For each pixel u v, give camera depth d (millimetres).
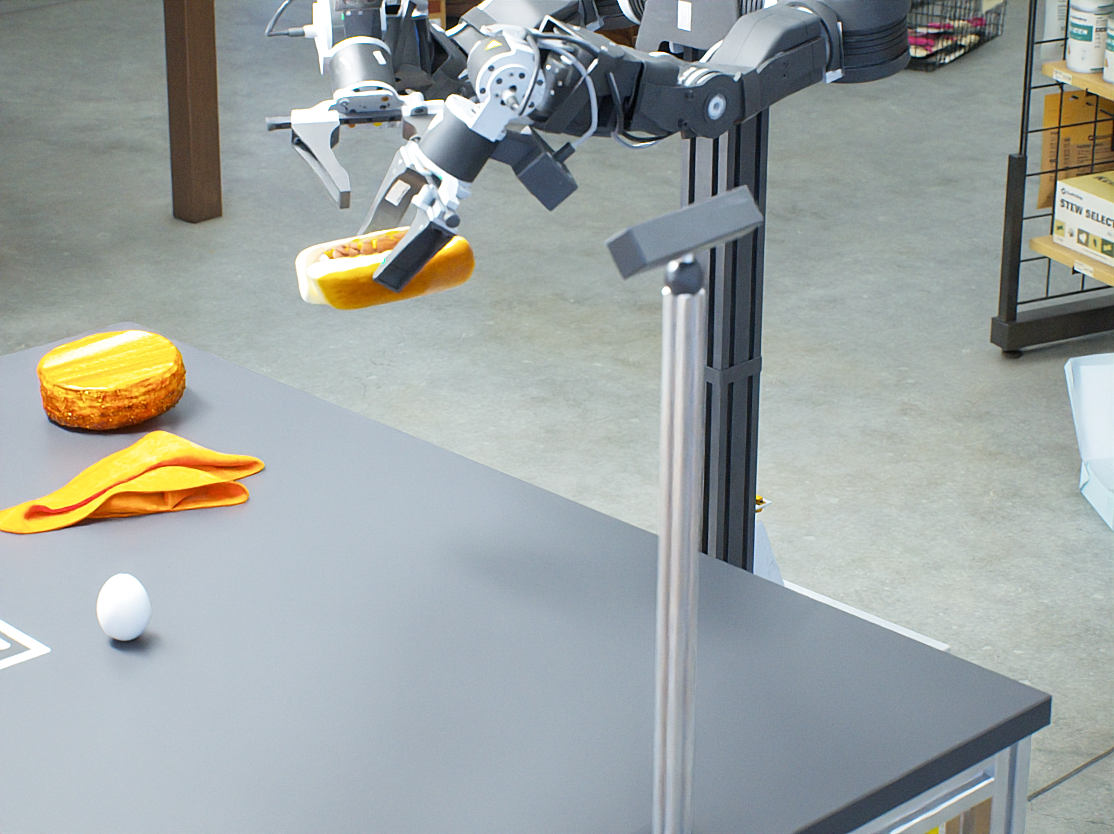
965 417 4870
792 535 4407
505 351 5161
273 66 7033
